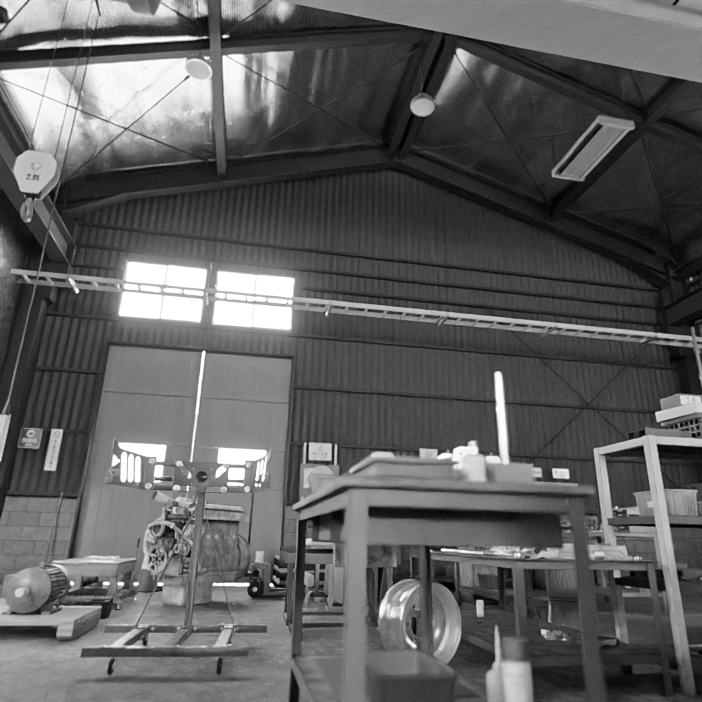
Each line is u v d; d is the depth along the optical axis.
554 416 10.259
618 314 11.323
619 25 5.298
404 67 9.218
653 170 9.771
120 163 9.516
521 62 8.678
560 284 11.252
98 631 4.139
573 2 5.094
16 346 8.546
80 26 6.979
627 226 11.192
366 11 5.214
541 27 5.336
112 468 3.358
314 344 9.790
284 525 8.628
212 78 7.998
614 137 8.368
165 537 5.850
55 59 6.992
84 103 8.119
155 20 7.186
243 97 8.847
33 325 8.697
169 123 8.949
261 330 9.603
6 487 7.990
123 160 9.464
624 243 10.451
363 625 1.152
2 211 7.957
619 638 3.214
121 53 7.283
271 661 3.258
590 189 10.630
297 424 9.293
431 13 5.220
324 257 10.400
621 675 3.102
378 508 1.337
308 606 5.970
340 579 5.664
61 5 6.667
